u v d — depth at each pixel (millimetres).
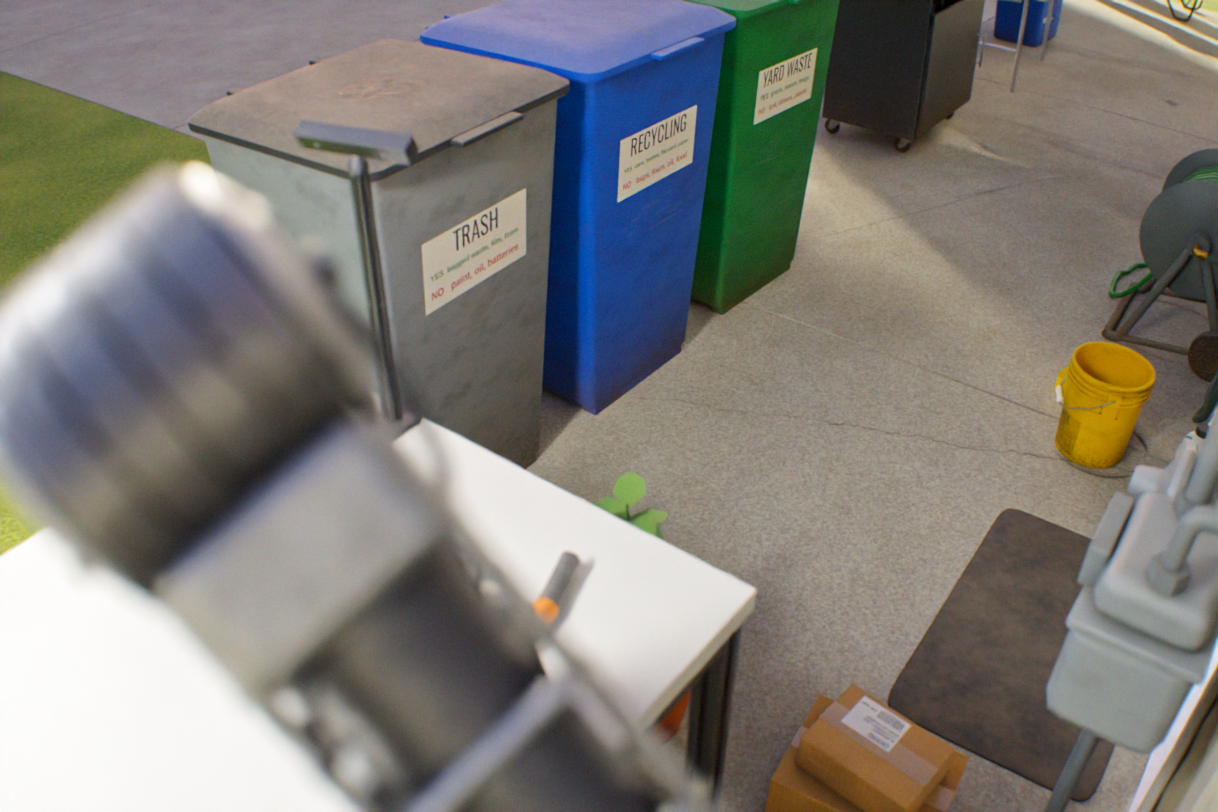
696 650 1165
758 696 2096
